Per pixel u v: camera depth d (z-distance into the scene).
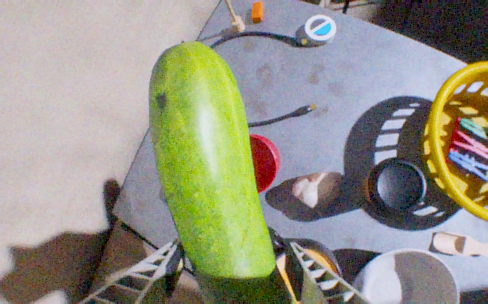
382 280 0.327
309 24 0.390
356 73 0.380
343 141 0.373
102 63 0.323
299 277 0.099
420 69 0.357
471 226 0.311
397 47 0.369
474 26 1.044
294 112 0.386
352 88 0.379
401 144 0.352
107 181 0.437
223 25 0.447
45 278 0.372
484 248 0.291
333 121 0.380
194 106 0.097
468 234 0.311
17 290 0.320
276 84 0.408
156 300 0.084
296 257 0.112
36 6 0.209
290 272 0.115
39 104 0.264
